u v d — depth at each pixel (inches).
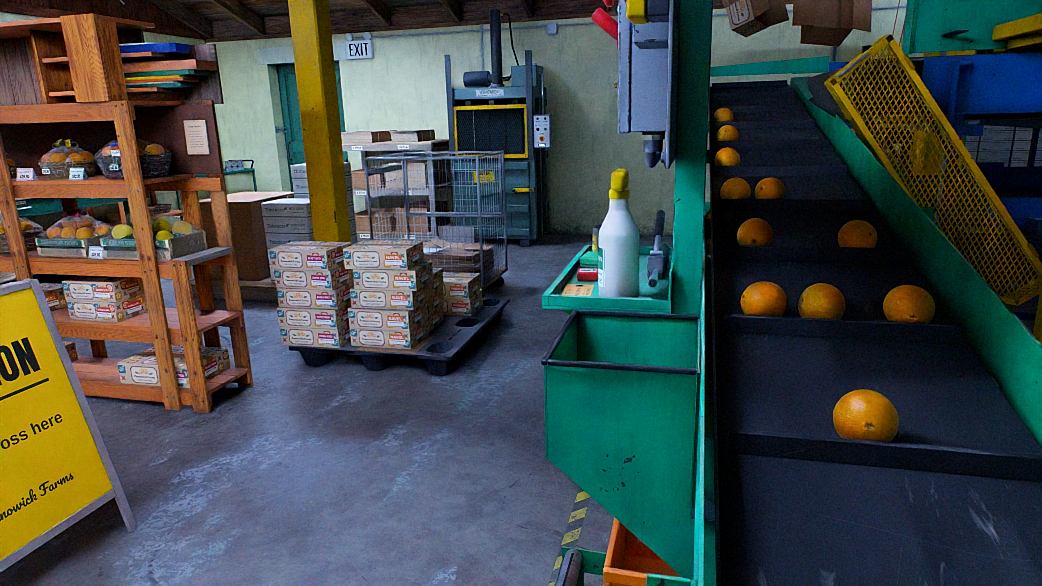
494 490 101.56
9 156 143.49
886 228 59.57
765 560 27.51
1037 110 86.32
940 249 48.83
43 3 255.48
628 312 44.27
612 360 45.41
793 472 32.11
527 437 117.93
